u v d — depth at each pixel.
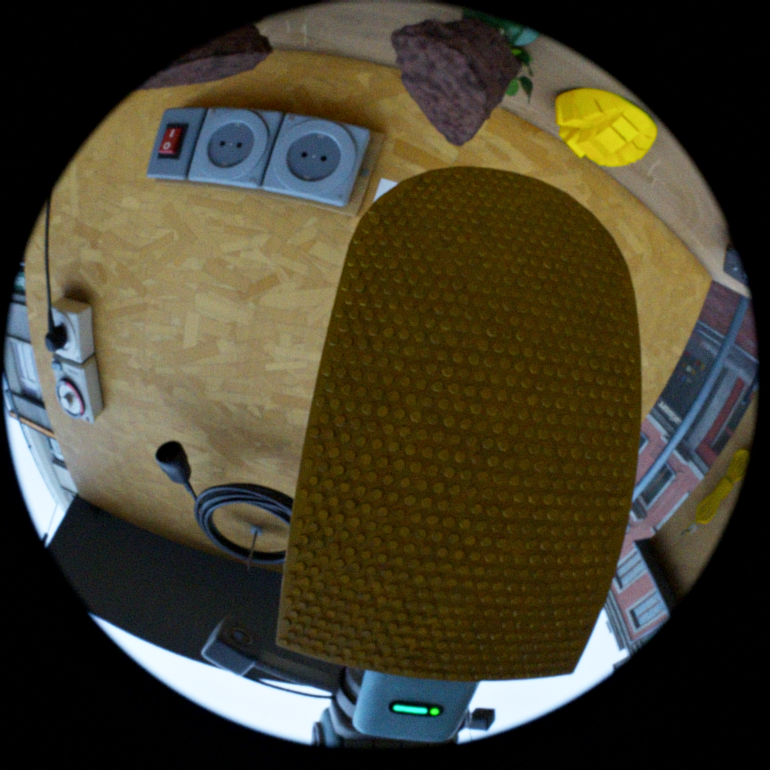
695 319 0.401
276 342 0.401
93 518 0.608
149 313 0.368
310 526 0.080
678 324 0.406
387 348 0.089
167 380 0.419
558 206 0.094
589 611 0.063
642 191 0.279
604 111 0.148
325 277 0.366
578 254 0.089
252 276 0.359
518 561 0.071
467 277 0.091
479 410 0.082
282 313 0.383
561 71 0.143
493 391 0.083
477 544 0.074
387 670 0.067
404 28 0.099
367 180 0.305
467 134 0.177
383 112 0.275
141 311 0.365
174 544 0.689
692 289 0.373
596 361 0.080
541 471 0.076
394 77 0.252
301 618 0.074
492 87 0.125
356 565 0.076
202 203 0.310
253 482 0.519
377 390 0.086
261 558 0.544
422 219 0.098
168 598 0.549
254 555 0.541
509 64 0.119
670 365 0.446
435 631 0.069
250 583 0.691
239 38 0.124
